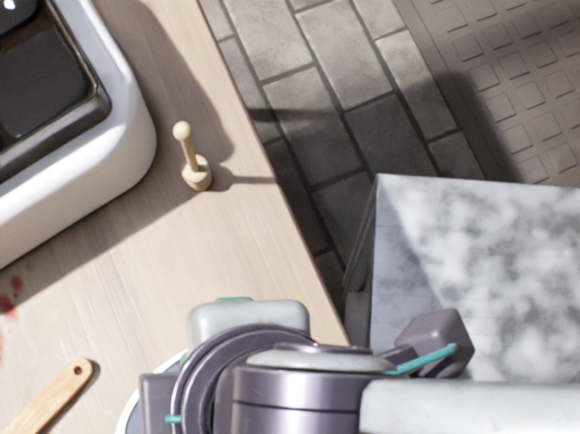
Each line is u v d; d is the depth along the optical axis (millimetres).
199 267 629
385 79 1484
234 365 287
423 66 1491
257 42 1498
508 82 1488
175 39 677
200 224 638
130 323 618
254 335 311
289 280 628
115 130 564
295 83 1478
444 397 199
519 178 1442
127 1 686
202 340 332
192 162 598
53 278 625
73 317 618
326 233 1413
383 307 807
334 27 1507
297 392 219
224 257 632
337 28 1507
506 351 797
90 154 559
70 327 616
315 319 621
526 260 821
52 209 581
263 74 1482
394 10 1519
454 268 818
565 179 1443
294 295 625
